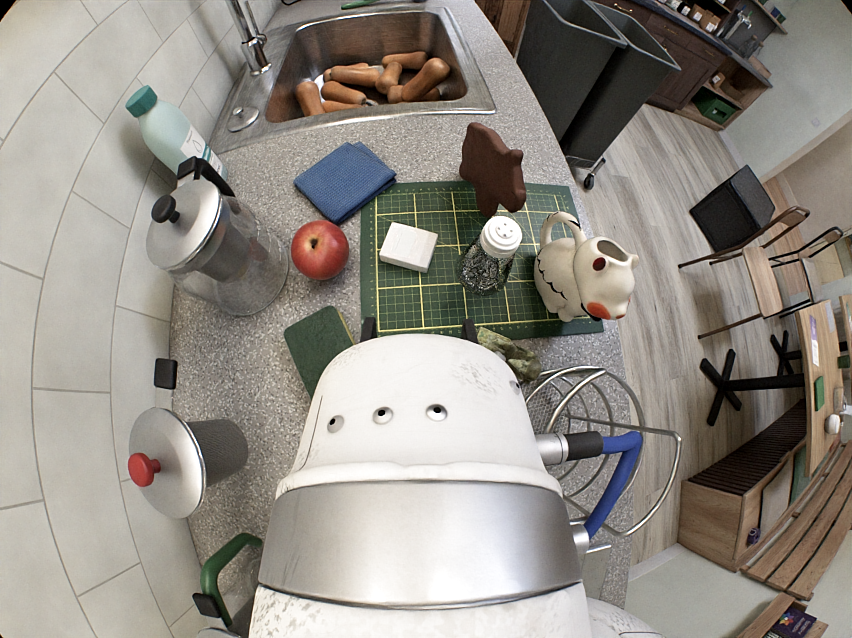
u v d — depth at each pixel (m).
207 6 0.239
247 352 0.313
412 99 0.541
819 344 0.538
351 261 0.338
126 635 0.086
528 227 0.354
